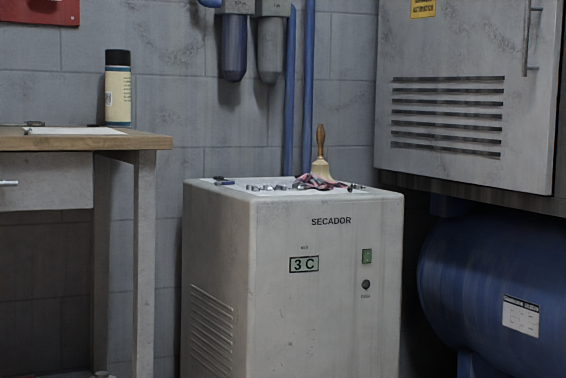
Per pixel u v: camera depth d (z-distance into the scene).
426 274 2.621
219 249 2.272
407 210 2.927
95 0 2.439
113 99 2.378
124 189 2.525
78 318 2.509
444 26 2.375
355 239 2.213
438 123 2.402
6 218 2.401
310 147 2.651
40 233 2.442
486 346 2.439
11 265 2.419
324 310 2.197
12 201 1.942
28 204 1.956
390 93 2.614
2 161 1.925
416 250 2.957
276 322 2.145
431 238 2.644
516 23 2.125
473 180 2.279
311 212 2.154
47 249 2.454
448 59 2.361
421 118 2.477
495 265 2.373
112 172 2.506
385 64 2.635
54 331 2.486
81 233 2.488
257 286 2.114
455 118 2.340
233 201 2.181
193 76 2.575
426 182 2.500
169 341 2.628
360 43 2.790
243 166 2.668
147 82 2.521
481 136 2.247
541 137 2.057
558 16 2.014
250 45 2.638
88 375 2.457
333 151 2.790
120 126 2.387
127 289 2.559
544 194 2.054
